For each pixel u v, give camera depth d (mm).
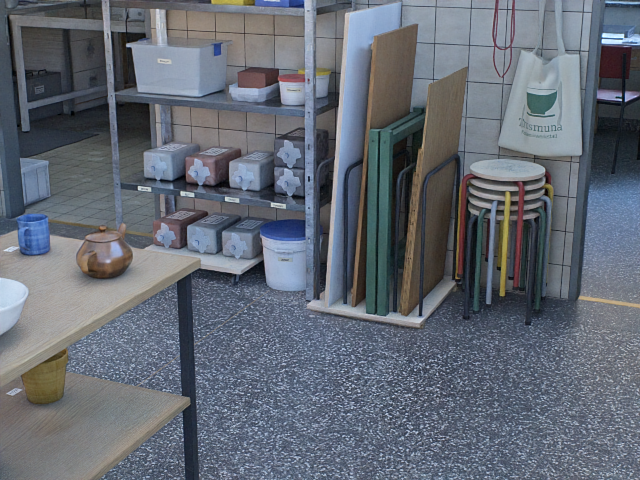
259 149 4838
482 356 3876
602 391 3597
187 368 2818
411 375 3717
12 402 2815
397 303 4280
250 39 4694
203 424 3364
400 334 4076
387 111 4134
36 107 8100
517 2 4157
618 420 3394
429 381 3670
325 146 4546
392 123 4221
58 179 6415
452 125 4214
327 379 3685
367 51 4075
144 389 2889
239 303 4396
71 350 3929
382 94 4039
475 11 4237
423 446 3227
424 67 4393
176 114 4971
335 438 3275
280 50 4648
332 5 4208
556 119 4152
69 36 8217
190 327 2791
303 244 4458
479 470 3090
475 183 4086
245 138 4852
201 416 3417
